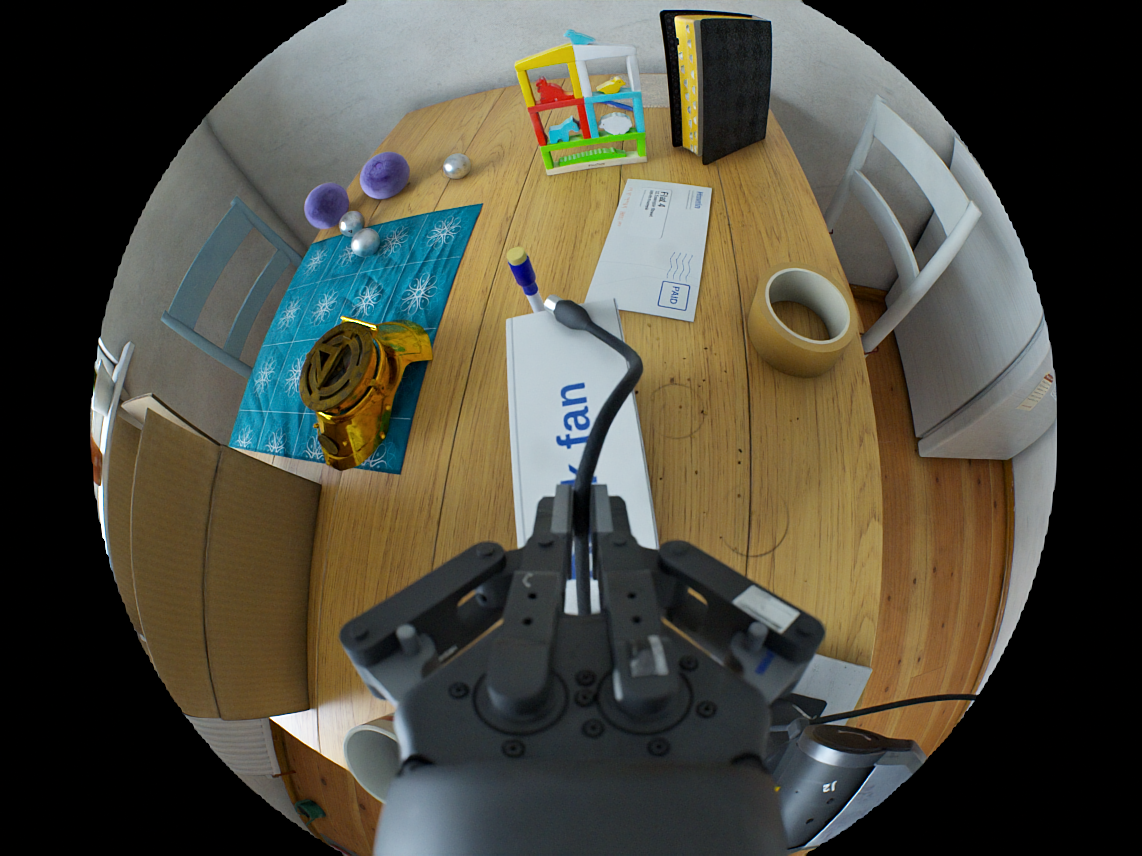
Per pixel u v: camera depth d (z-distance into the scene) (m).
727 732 0.061
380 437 0.386
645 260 0.408
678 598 0.120
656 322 0.383
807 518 0.297
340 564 0.354
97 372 0.341
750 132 0.440
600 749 0.061
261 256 1.010
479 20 0.489
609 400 0.168
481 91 0.689
